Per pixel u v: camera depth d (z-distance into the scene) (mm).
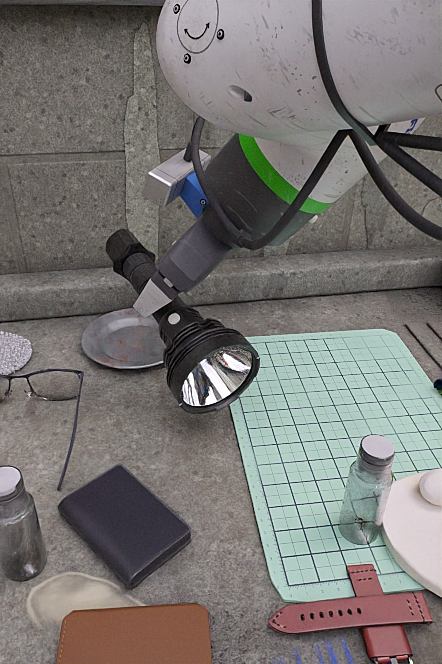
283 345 719
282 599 439
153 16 635
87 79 657
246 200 472
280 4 270
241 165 464
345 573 456
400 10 238
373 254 836
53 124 677
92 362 686
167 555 464
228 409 621
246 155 458
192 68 319
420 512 492
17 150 685
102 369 675
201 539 483
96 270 776
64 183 717
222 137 724
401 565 458
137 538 464
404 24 240
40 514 500
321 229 825
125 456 560
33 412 610
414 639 416
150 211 758
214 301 796
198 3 305
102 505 491
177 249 513
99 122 685
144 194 513
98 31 632
